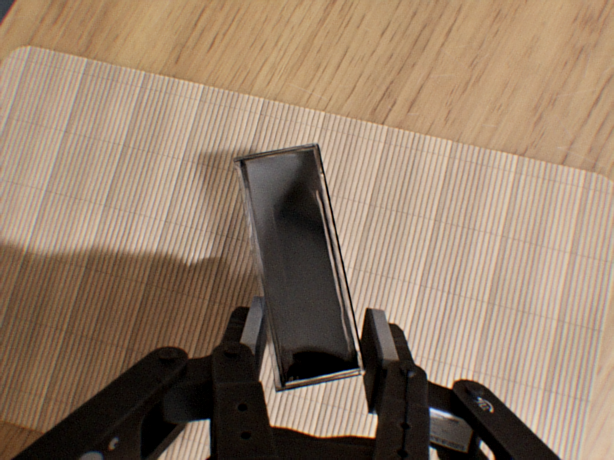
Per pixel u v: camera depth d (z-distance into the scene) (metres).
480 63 0.261
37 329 0.254
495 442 0.117
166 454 0.242
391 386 0.132
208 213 0.257
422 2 0.268
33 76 0.273
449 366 0.239
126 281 0.254
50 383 0.250
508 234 0.246
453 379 0.238
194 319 0.250
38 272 0.258
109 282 0.255
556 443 0.232
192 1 0.276
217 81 0.269
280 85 0.266
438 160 0.253
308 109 0.261
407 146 0.255
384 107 0.261
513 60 0.261
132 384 0.122
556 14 0.263
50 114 0.269
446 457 0.136
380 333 0.161
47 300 0.255
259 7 0.273
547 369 0.237
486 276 0.244
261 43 0.270
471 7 0.266
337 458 0.106
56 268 0.257
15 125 0.269
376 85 0.263
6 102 0.272
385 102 0.262
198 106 0.265
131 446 0.115
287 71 0.267
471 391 0.131
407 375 0.137
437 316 0.243
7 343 0.254
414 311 0.244
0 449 0.250
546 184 0.248
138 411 0.115
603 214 0.245
